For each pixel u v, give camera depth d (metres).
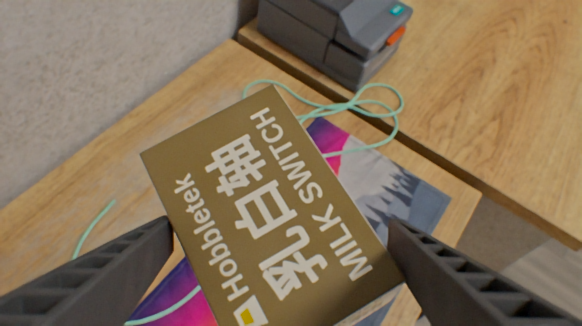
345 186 0.530
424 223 0.518
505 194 0.561
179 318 0.421
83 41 0.444
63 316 0.085
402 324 0.449
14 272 0.423
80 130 0.513
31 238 0.444
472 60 0.696
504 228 0.616
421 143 0.588
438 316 0.117
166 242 0.161
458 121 0.618
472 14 0.765
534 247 0.606
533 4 0.810
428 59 0.682
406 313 0.456
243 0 0.651
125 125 0.535
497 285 0.109
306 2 0.564
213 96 0.580
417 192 0.541
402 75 0.654
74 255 0.436
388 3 0.603
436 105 0.629
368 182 0.538
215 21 0.621
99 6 0.436
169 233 0.165
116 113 0.551
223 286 0.150
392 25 0.580
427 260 0.127
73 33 0.428
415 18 0.735
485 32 0.742
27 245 0.439
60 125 0.482
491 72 0.687
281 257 0.152
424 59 0.681
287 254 0.152
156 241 0.148
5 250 0.434
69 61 0.443
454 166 0.580
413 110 0.618
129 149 0.517
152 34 0.525
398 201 0.529
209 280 0.151
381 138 0.581
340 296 0.145
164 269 0.446
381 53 0.596
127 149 0.517
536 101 0.665
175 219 0.161
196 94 0.578
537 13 0.796
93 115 0.518
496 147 0.601
